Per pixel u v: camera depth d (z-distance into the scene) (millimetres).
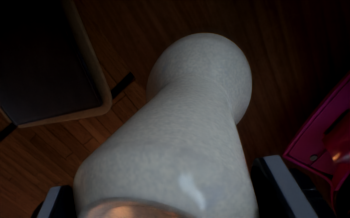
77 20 423
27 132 1369
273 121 197
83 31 437
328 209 60
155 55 182
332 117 157
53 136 1332
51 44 459
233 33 157
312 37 147
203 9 151
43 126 1288
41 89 553
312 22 141
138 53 184
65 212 86
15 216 2592
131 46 182
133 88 952
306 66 160
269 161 72
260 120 200
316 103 177
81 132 1243
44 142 1399
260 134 211
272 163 71
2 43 487
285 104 184
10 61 517
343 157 150
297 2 136
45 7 410
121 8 163
